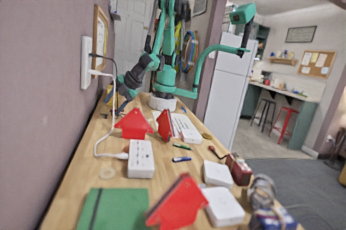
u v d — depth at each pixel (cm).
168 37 68.2
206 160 42.7
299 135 324.2
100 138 44.5
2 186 16.2
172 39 69.6
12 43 16.0
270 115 413.3
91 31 51.3
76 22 35.5
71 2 31.4
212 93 207.0
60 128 30.9
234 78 210.8
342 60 285.1
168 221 24.2
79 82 41.9
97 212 24.4
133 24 362.4
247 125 411.1
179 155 45.3
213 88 205.5
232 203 31.0
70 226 22.9
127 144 44.6
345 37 283.6
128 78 50.9
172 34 68.5
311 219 165.1
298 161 283.4
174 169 39.2
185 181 23.5
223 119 223.2
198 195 25.8
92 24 52.0
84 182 30.2
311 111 315.6
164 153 44.6
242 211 29.8
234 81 212.1
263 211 27.2
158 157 42.3
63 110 31.8
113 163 36.5
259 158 261.5
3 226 16.8
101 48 69.2
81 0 37.9
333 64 297.0
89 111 58.6
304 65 343.5
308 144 326.0
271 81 417.1
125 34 362.8
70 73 34.2
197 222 27.7
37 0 19.7
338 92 287.0
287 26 387.7
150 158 37.3
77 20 36.1
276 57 392.0
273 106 407.1
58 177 31.9
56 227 22.4
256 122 452.4
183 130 57.0
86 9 43.1
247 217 30.9
